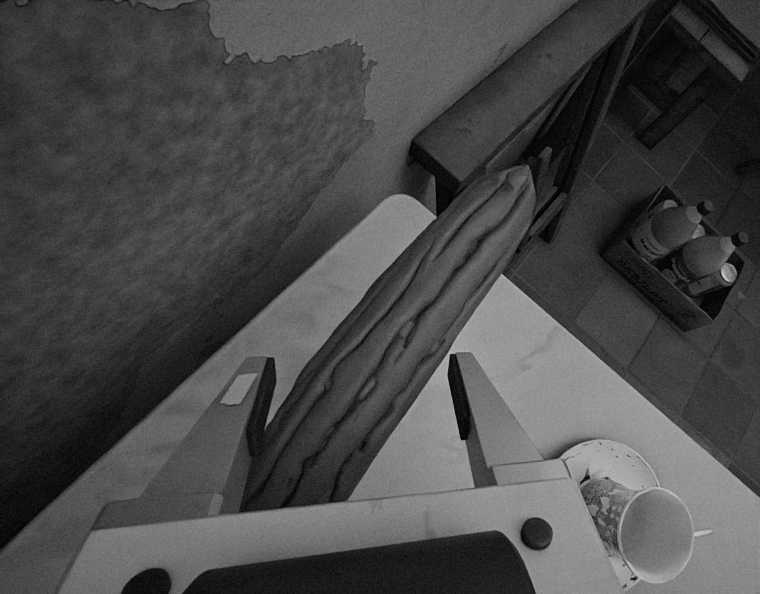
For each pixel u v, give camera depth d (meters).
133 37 0.151
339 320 0.332
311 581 0.060
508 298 0.380
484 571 0.064
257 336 0.311
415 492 0.318
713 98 1.685
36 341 0.217
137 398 0.357
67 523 0.254
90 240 0.199
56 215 0.176
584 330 1.252
